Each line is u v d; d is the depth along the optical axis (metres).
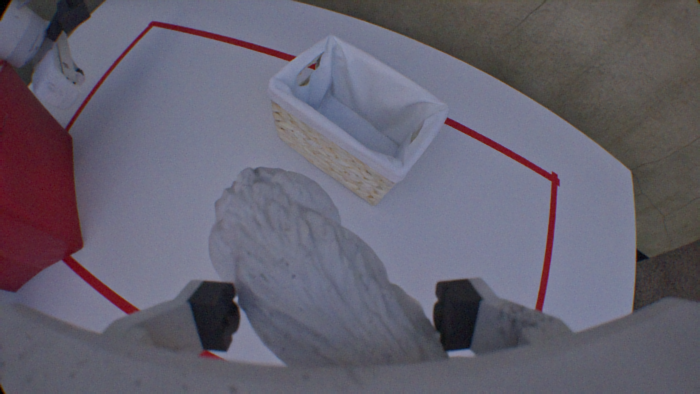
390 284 0.097
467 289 0.087
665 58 0.488
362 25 0.687
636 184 0.959
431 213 0.539
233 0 0.670
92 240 0.419
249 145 0.530
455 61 0.693
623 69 0.624
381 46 0.668
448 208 0.548
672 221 0.973
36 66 0.243
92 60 0.548
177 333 0.073
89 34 0.578
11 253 0.266
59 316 0.354
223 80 0.571
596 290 0.541
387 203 0.532
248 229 0.108
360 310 0.084
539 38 0.715
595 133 0.892
